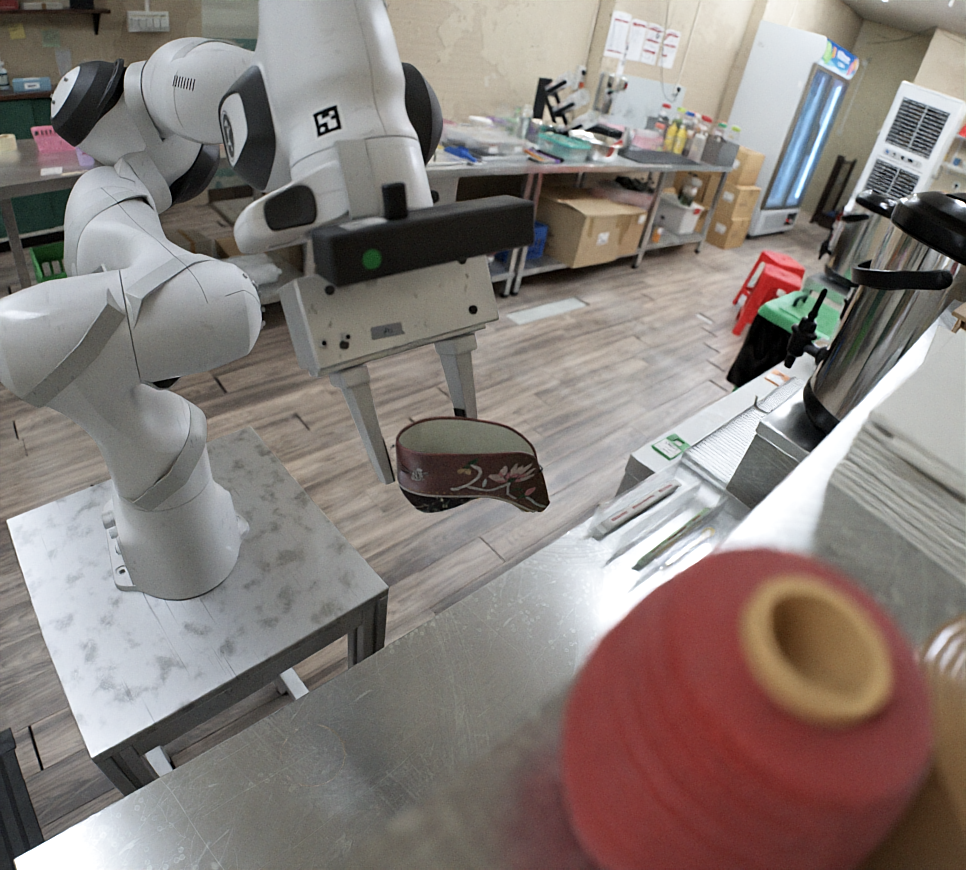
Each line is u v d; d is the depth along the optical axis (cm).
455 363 41.2
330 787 53.5
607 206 359.6
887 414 23.0
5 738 114.4
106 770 52.1
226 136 39.6
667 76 464.1
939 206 70.1
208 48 49.3
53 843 43.2
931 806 10.8
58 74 281.9
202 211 381.3
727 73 519.3
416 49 306.0
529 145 327.0
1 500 166.6
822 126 559.6
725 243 517.9
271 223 31.5
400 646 67.7
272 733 56.5
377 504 199.8
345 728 58.6
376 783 54.7
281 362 254.6
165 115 52.1
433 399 252.9
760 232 570.7
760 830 7.7
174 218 365.1
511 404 260.5
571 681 15.9
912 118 487.4
